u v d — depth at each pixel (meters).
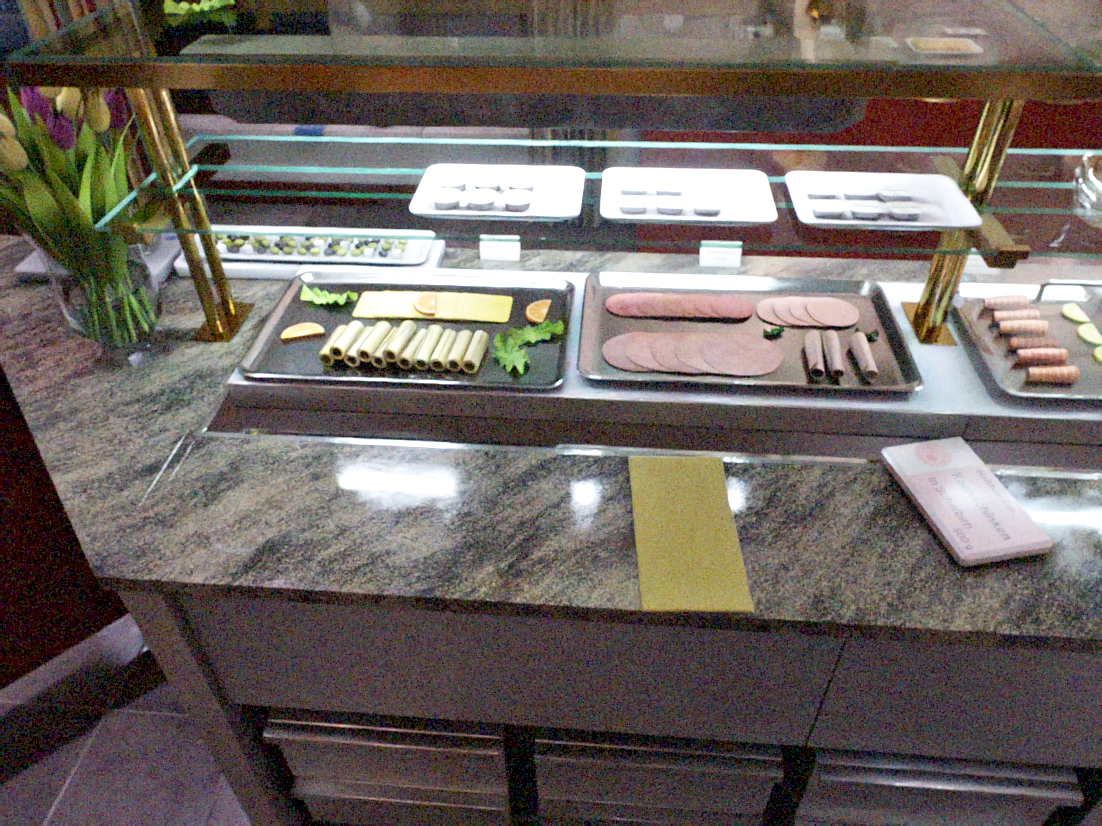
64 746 1.813
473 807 1.412
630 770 1.275
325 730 1.315
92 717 1.867
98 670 1.961
